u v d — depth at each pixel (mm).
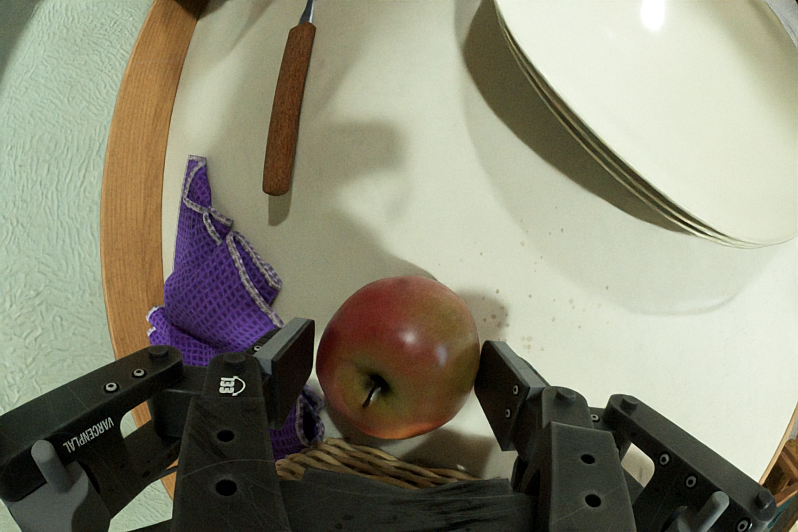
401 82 130
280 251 172
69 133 139
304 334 88
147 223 236
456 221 127
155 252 248
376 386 88
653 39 62
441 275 132
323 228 157
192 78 221
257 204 179
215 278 172
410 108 130
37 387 109
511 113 111
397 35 128
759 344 61
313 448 145
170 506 223
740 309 69
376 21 132
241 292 168
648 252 93
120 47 158
